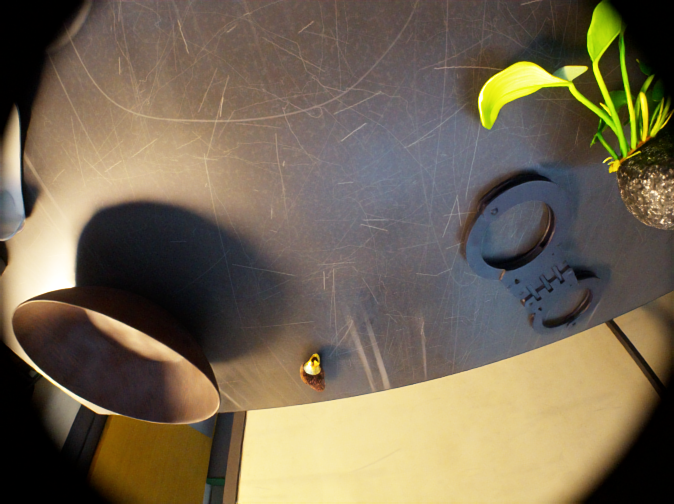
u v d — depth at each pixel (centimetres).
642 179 11.0
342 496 74.3
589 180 16.9
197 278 19.1
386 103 13.6
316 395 30.3
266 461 87.5
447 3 10.9
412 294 21.7
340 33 11.6
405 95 13.4
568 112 14.1
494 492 64.5
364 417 94.8
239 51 11.6
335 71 12.6
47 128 12.0
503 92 12.9
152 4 9.7
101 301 14.5
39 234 15.8
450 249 19.4
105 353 22.7
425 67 12.7
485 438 78.2
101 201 15.0
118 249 17.2
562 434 70.5
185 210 16.1
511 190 15.9
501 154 15.5
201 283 19.4
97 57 10.6
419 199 16.9
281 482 80.8
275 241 17.9
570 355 90.0
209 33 11.0
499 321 25.1
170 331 16.9
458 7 11.0
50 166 13.2
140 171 14.3
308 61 12.2
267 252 18.3
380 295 21.4
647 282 25.4
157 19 10.2
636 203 11.9
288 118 13.7
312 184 15.9
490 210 16.6
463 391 93.2
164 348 23.5
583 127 14.6
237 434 96.5
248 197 16.0
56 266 17.5
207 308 21.0
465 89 13.3
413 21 11.4
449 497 67.2
